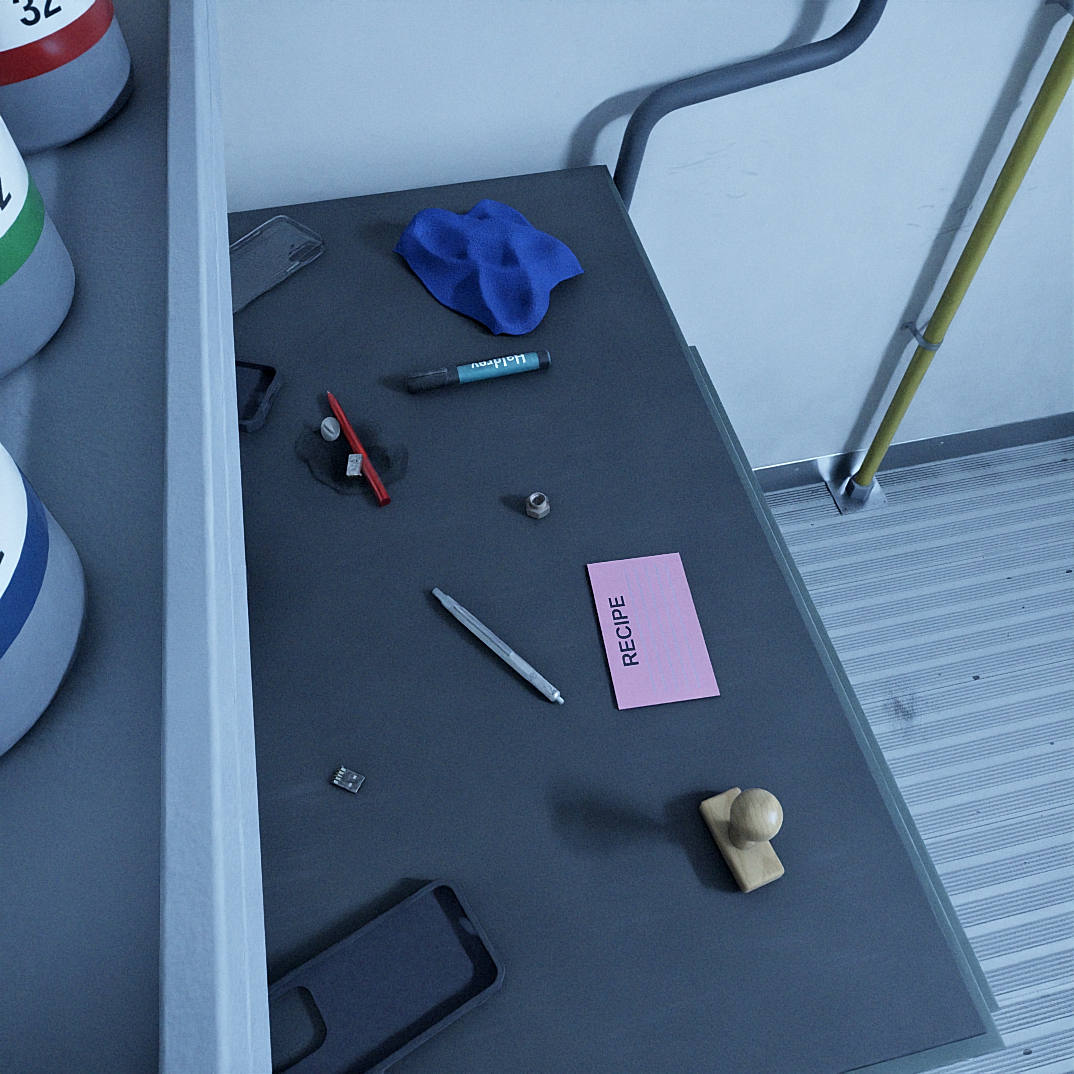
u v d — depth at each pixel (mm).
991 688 1532
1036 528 1718
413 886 591
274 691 669
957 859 1371
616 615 704
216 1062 153
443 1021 536
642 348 874
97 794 195
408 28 909
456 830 612
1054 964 1290
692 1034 544
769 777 634
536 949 570
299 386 843
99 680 211
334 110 960
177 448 230
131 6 389
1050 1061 1220
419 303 909
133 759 200
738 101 1059
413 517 759
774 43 1010
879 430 1609
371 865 599
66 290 273
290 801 623
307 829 612
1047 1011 1256
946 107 1131
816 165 1158
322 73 926
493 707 663
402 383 846
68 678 211
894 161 1181
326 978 556
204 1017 157
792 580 736
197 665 195
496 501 769
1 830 191
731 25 982
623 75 1001
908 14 1018
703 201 1164
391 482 780
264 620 703
